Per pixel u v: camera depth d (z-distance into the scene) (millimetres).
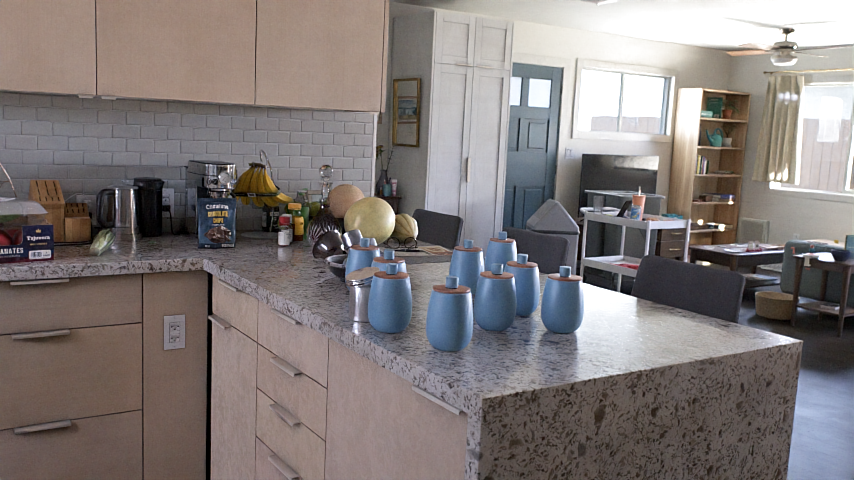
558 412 1496
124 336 2581
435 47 6354
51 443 2506
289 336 2141
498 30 6672
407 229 3157
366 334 1779
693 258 7240
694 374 1702
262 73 2995
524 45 7640
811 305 6142
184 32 2819
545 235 3008
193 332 2704
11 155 2866
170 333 2654
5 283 2369
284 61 3035
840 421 4060
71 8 2613
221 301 2593
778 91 8697
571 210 8284
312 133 3489
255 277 2369
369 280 1871
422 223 3680
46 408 2483
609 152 8461
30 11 2550
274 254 2798
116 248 2766
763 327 6077
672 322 2040
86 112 2980
